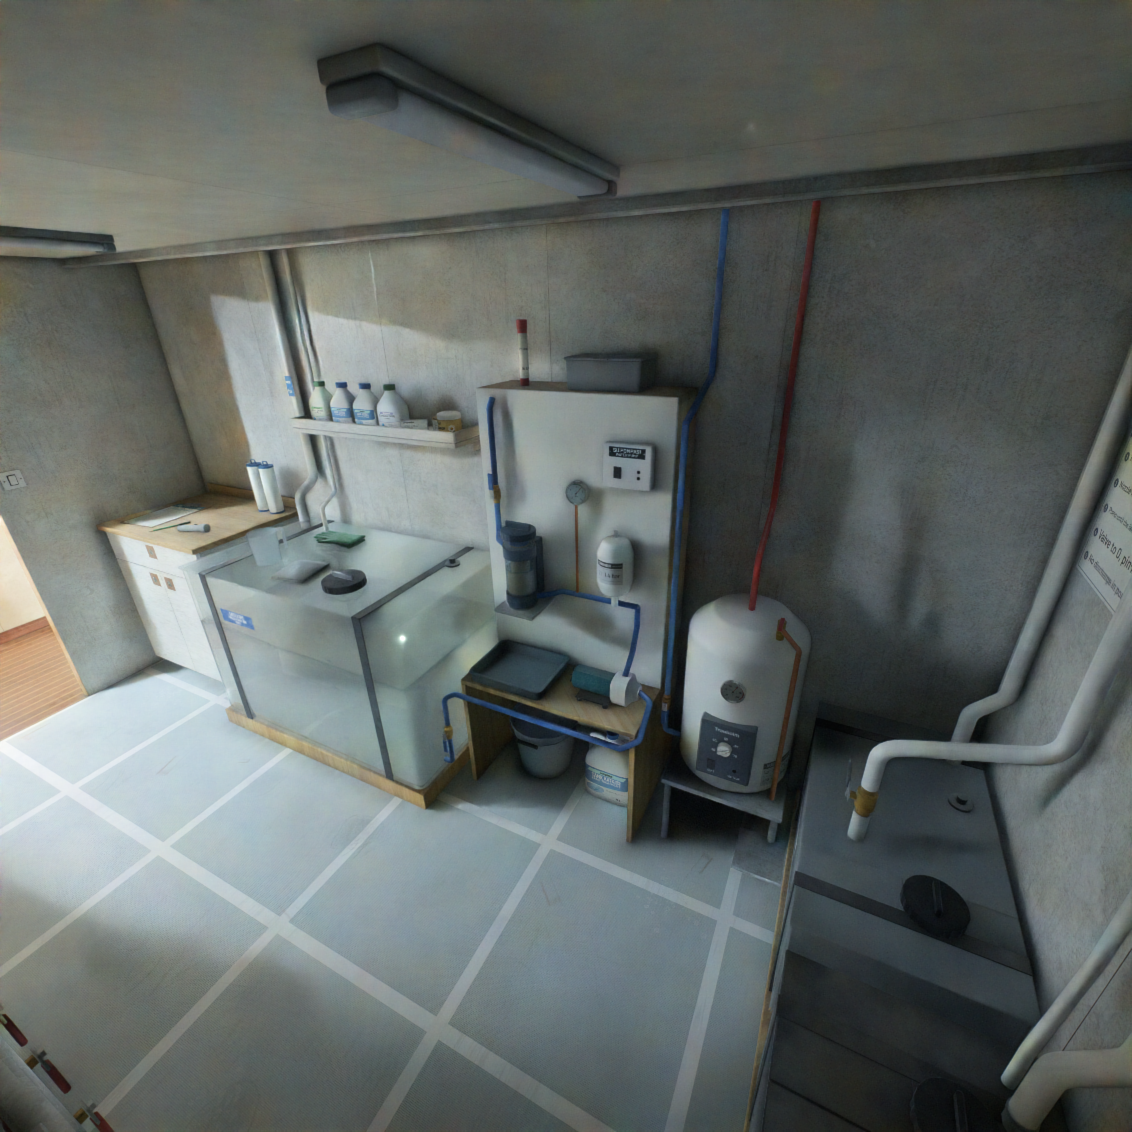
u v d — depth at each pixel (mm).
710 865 1954
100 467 2771
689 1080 1415
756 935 1736
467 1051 1480
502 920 1795
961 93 732
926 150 1010
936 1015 1097
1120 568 1150
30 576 2600
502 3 491
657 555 1820
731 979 1624
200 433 3065
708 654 1686
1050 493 1482
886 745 1324
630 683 1887
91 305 2628
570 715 1918
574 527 1923
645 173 1138
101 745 2566
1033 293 1344
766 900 1836
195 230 1764
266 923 1802
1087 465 1285
